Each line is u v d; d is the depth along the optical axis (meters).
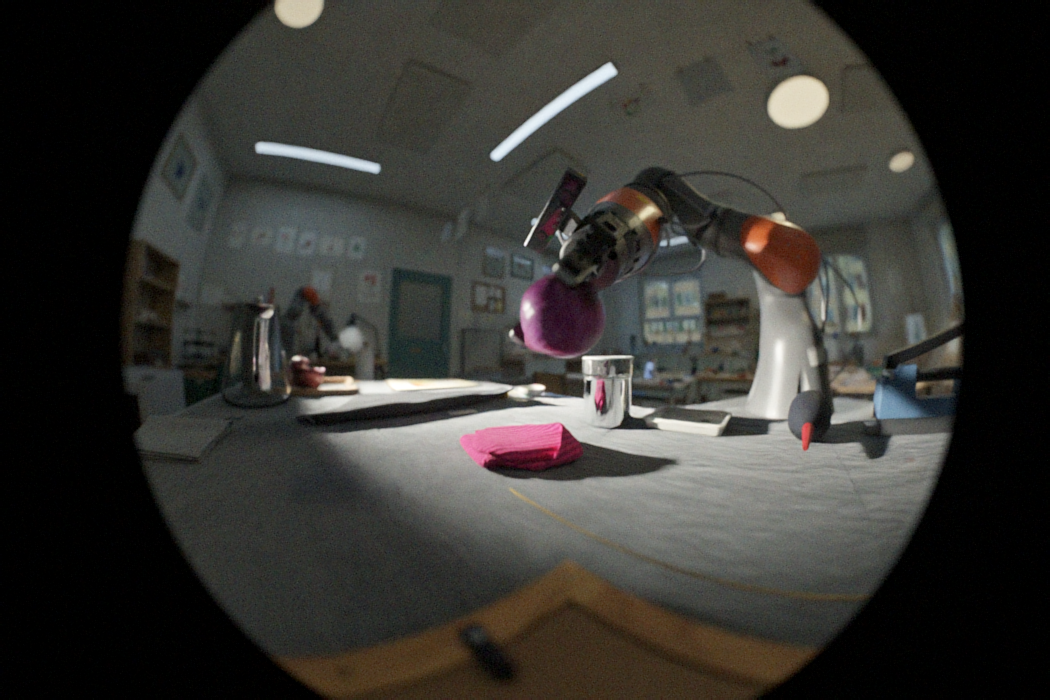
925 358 1.048
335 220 2.507
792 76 0.781
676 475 0.182
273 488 0.105
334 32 0.652
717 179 2.416
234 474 0.094
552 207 0.312
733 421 0.302
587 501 0.159
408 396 0.501
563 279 0.181
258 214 1.771
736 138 1.700
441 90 1.432
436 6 0.734
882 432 0.114
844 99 0.650
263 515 0.076
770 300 0.503
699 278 4.692
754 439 0.224
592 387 0.346
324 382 0.558
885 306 1.849
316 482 0.134
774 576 0.056
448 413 0.406
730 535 0.096
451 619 0.060
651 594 0.071
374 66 1.062
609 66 1.240
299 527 0.083
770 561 0.065
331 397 0.422
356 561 0.077
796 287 0.408
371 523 0.111
